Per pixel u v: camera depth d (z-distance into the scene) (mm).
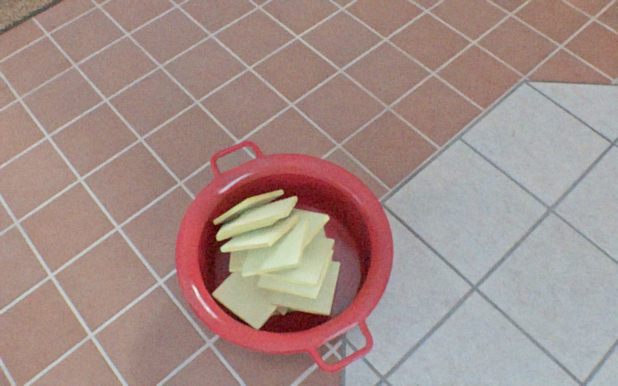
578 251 1010
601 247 1014
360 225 980
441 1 1383
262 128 1178
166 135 1174
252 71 1268
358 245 1017
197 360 921
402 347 925
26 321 962
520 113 1185
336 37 1319
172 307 972
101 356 927
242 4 1390
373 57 1281
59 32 1356
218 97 1227
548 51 1282
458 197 1077
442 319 951
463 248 1019
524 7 1365
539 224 1043
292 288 841
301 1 1391
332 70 1262
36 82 1268
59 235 1053
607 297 961
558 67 1255
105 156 1149
